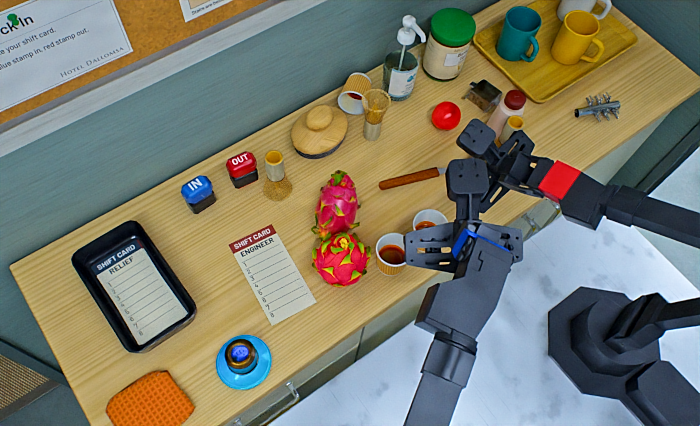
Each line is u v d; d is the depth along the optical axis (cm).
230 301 98.0
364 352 131.3
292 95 112.8
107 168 96.2
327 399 100.5
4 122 74.6
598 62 125.7
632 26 131.7
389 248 101.7
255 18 90.6
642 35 130.6
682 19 129.1
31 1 64.5
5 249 96.1
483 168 70.4
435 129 116.1
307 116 106.3
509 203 109.3
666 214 75.3
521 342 106.8
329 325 97.0
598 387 102.9
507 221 107.8
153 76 86.8
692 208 211.7
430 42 115.0
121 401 88.2
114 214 104.1
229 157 110.7
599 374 104.0
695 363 106.7
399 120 116.6
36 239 99.0
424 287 114.9
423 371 58.7
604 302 102.4
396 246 101.5
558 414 101.4
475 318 59.1
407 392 101.7
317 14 98.9
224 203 106.2
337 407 100.0
